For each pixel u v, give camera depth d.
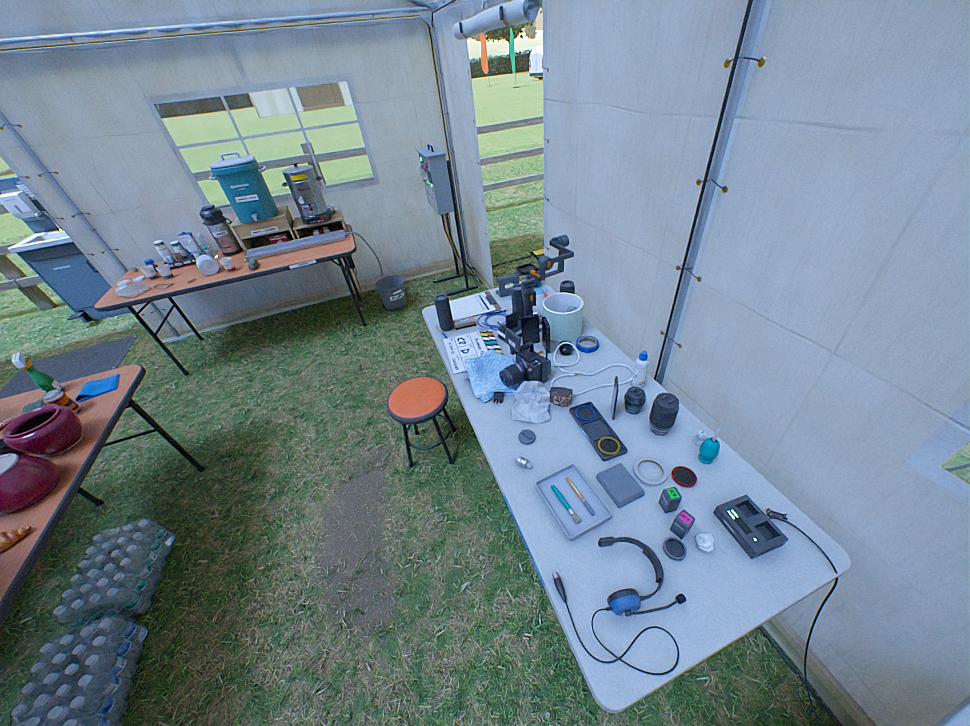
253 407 2.674
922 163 0.688
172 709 1.400
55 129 2.513
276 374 2.952
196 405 2.737
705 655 0.819
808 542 0.977
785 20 0.811
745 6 0.877
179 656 1.530
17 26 2.246
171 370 3.127
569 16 1.454
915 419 0.811
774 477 1.203
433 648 1.473
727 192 1.061
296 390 2.778
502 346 1.759
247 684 1.438
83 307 3.860
